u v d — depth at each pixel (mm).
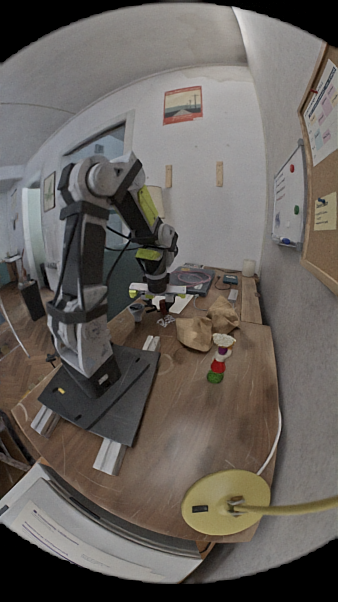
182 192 921
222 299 459
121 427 173
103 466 112
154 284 414
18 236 2113
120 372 256
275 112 266
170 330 455
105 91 529
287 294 396
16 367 861
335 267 154
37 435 125
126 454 153
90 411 180
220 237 967
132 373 264
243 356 357
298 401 185
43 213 1502
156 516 54
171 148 796
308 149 160
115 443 150
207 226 966
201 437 189
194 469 136
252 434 181
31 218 1993
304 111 96
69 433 159
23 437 364
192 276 806
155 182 944
